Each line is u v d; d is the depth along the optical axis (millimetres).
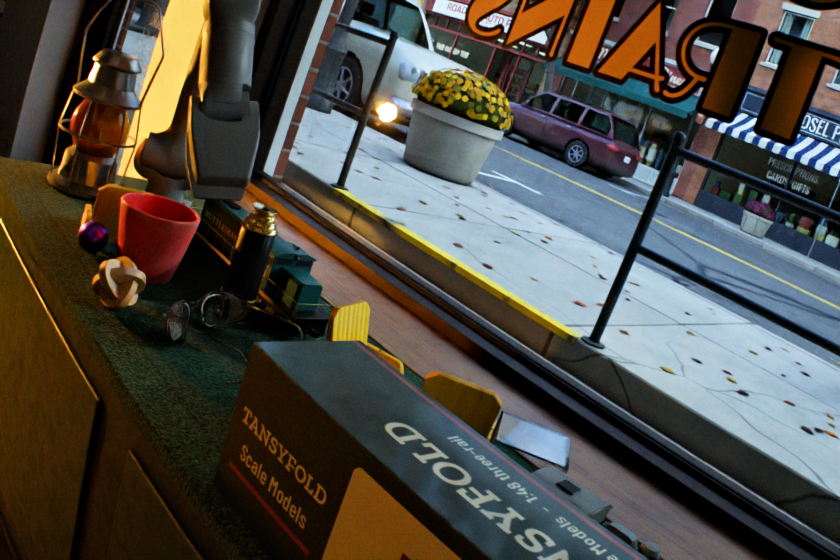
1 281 1020
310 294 947
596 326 3078
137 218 870
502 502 470
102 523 730
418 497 440
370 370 593
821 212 2535
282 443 525
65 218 997
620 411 1084
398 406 550
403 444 496
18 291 954
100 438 740
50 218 972
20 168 1113
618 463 945
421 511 437
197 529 597
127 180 1297
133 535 666
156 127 1637
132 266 814
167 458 598
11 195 988
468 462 506
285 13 1609
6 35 2762
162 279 919
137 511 661
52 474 823
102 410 740
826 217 2528
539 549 430
